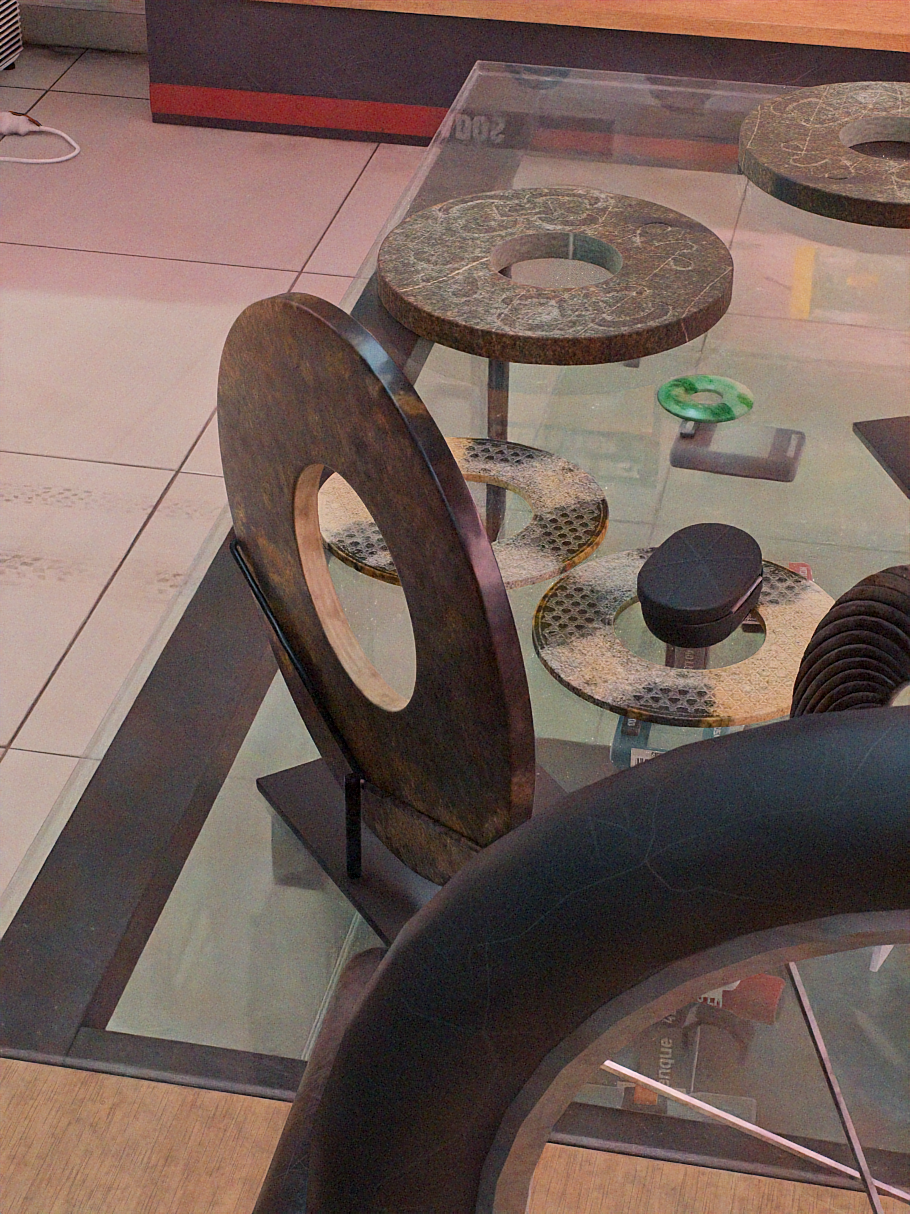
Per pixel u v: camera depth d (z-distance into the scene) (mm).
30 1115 830
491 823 817
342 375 803
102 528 2935
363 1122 515
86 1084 843
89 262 3567
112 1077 846
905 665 894
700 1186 806
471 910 487
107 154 3906
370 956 696
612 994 489
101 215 3705
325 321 803
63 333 3372
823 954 482
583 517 1157
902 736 451
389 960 509
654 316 1310
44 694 2643
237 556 955
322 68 3904
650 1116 846
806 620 1084
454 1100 505
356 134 3953
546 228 1404
